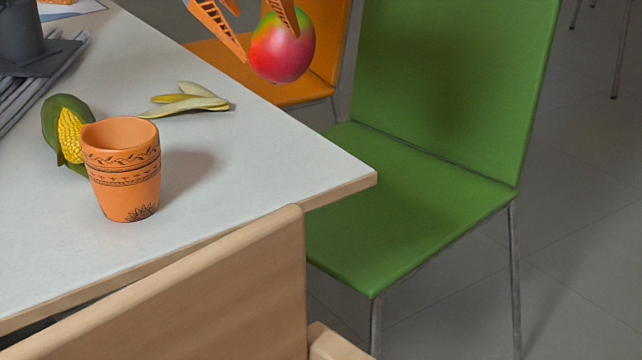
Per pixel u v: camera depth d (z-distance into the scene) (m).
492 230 2.169
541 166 2.446
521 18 1.377
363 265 1.287
